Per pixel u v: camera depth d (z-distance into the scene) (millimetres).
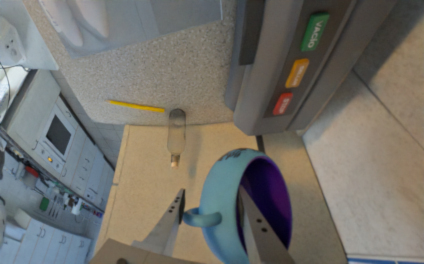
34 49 701
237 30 176
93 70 355
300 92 114
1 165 293
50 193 2503
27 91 1837
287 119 141
